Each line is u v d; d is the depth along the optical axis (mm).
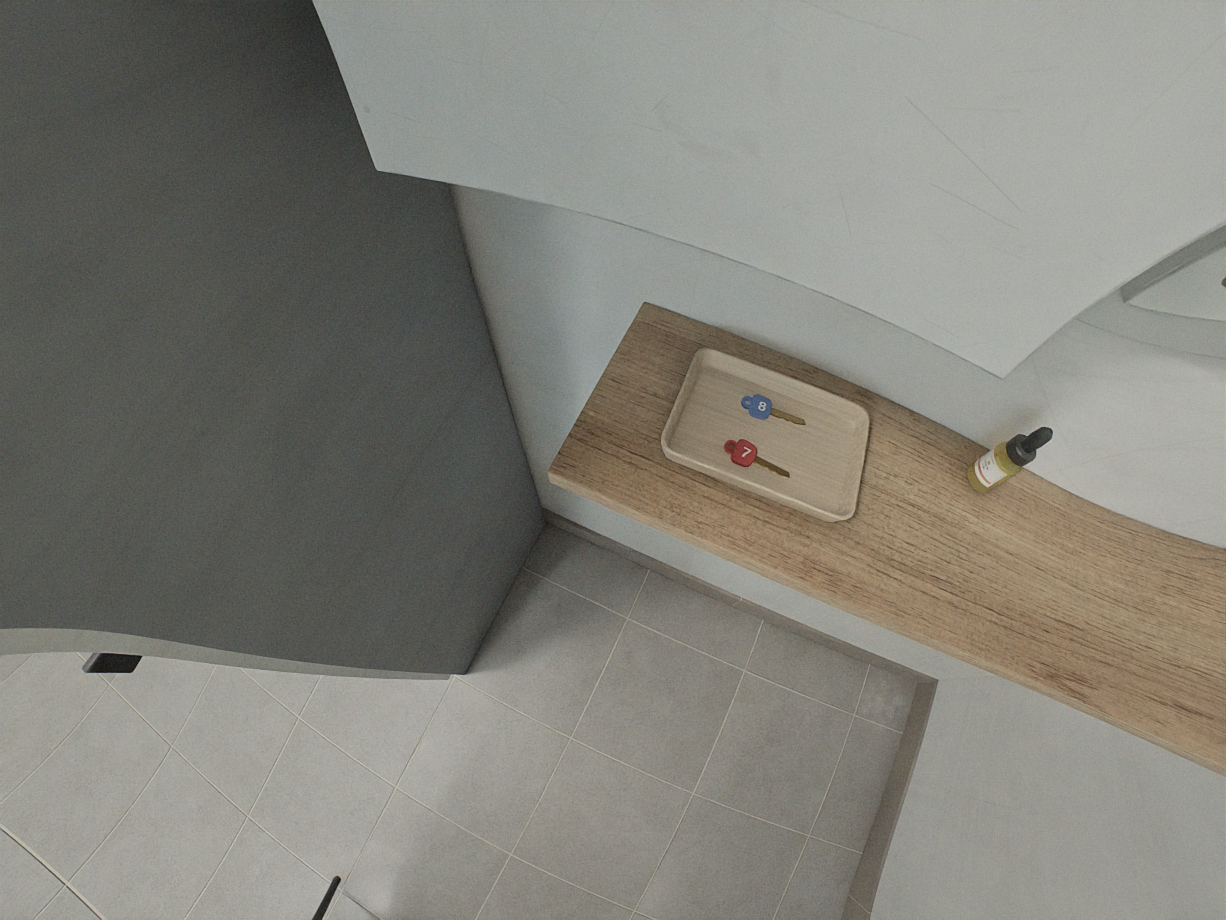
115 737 1049
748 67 121
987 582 326
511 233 447
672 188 175
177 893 904
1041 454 345
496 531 953
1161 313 215
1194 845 489
